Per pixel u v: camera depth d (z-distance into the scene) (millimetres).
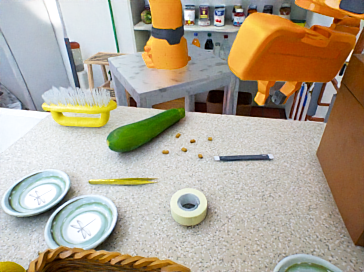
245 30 321
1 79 2125
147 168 480
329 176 431
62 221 378
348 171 371
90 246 332
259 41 302
